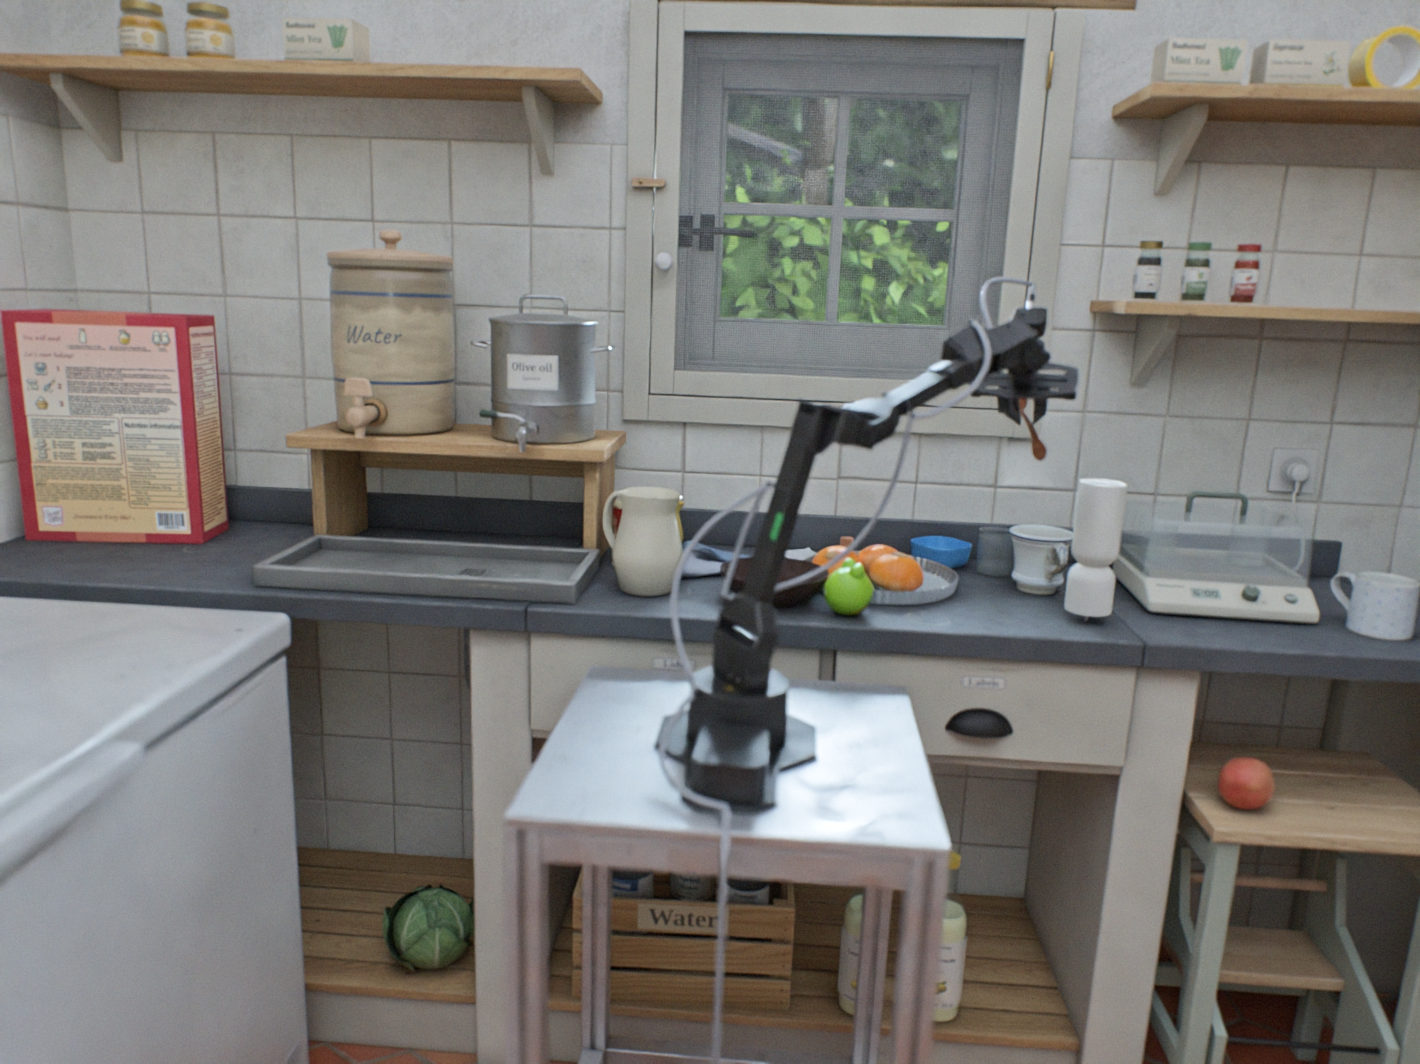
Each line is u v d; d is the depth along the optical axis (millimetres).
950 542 2020
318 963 1915
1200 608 1700
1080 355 1975
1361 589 1653
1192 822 1704
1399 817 1616
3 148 1868
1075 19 1833
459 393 2074
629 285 1987
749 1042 1841
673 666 1646
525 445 1752
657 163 1935
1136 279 1796
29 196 1938
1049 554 1780
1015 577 1828
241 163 2004
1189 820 1714
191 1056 1383
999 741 1637
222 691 1410
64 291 2048
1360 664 1556
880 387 1997
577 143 1955
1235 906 2203
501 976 1812
